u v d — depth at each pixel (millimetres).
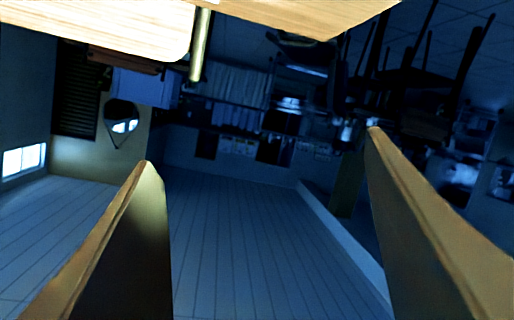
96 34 425
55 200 3831
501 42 1937
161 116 5521
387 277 70
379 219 68
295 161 7170
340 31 326
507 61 2269
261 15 333
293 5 280
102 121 4572
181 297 2572
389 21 2012
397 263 61
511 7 1480
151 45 438
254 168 7074
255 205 5415
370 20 2071
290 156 7333
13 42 3389
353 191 4858
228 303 2632
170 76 1773
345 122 2070
